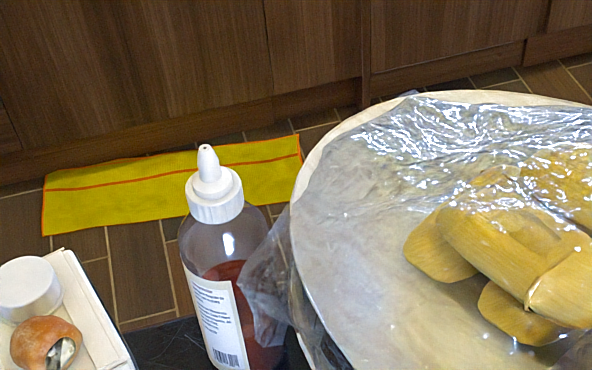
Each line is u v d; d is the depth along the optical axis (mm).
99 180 2101
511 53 2278
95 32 1808
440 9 2010
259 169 2086
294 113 2219
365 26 1984
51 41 1796
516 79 2273
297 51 1986
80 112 1949
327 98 2211
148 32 1842
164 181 2081
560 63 2308
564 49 2299
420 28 2036
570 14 2133
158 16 1820
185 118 2120
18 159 2076
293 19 1918
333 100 2222
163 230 1969
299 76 2043
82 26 1789
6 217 2039
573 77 2260
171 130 2137
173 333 651
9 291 427
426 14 2010
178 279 1857
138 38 1846
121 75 1904
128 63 1886
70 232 1987
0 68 1811
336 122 2202
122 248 1937
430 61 2221
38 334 397
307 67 2029
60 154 2099
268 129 2202
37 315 430
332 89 2194
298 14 1912
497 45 2229
